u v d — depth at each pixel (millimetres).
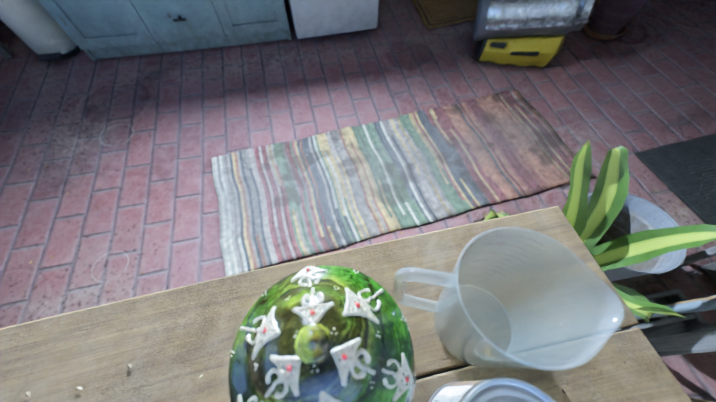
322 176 1396
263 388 186
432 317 329
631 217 1087
